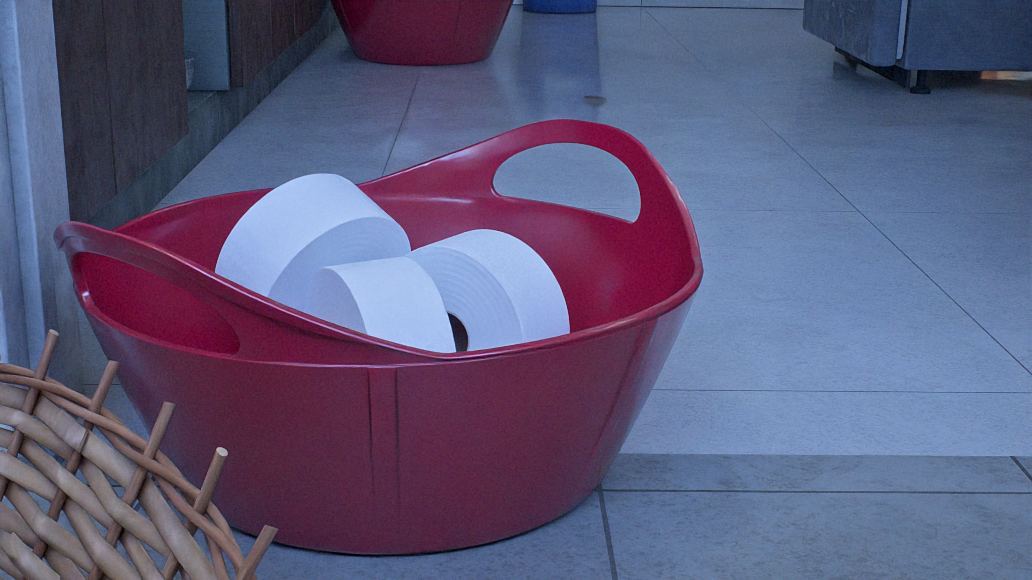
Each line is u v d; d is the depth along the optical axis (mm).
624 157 1011
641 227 988
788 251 1470
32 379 556
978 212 1655
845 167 1898
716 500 883
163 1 1488
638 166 998
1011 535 841
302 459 747
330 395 714
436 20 2733
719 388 1075
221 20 1928
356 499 763
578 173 1832
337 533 785
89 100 1219
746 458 947
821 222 1595
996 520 861
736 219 1602
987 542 832
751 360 1139
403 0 2704
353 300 865
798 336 1200
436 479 758
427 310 875
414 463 746
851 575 791
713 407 1037
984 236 1545
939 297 1317
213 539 433
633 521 853
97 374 1083
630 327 760
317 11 2789
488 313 941
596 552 813
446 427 733
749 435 986
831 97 2496
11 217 851
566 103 2382
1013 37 2490
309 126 2134
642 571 792
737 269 1400
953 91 2593
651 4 4125
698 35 3416
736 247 1482
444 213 1086
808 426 1004
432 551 802
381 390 708
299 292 941
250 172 1807
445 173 1084
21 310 871
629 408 824
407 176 1085
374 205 970
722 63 2919
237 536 825
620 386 789
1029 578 790
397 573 785
